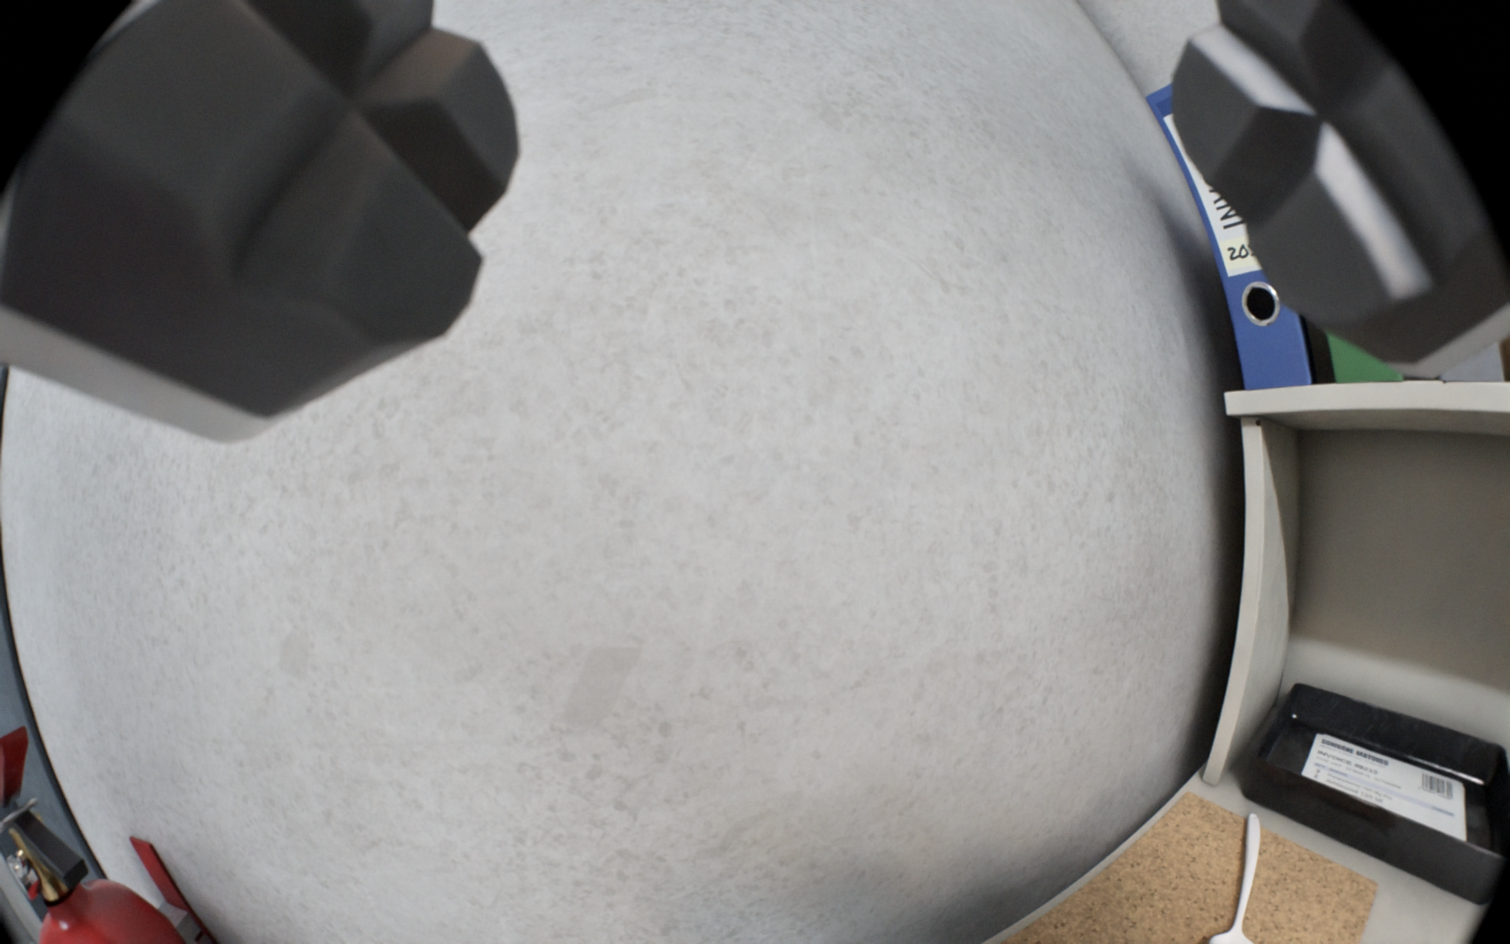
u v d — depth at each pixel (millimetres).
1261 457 195
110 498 85
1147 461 241
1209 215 164
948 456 195
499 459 150
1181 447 255
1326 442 204
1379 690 140
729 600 177
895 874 218
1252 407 189
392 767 148
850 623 191
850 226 172
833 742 196
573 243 146
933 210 181
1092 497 225
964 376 193
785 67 154
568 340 151
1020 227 196
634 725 173
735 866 192
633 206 150
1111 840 294
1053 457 213
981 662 213
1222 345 281
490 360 145
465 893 160
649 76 140
